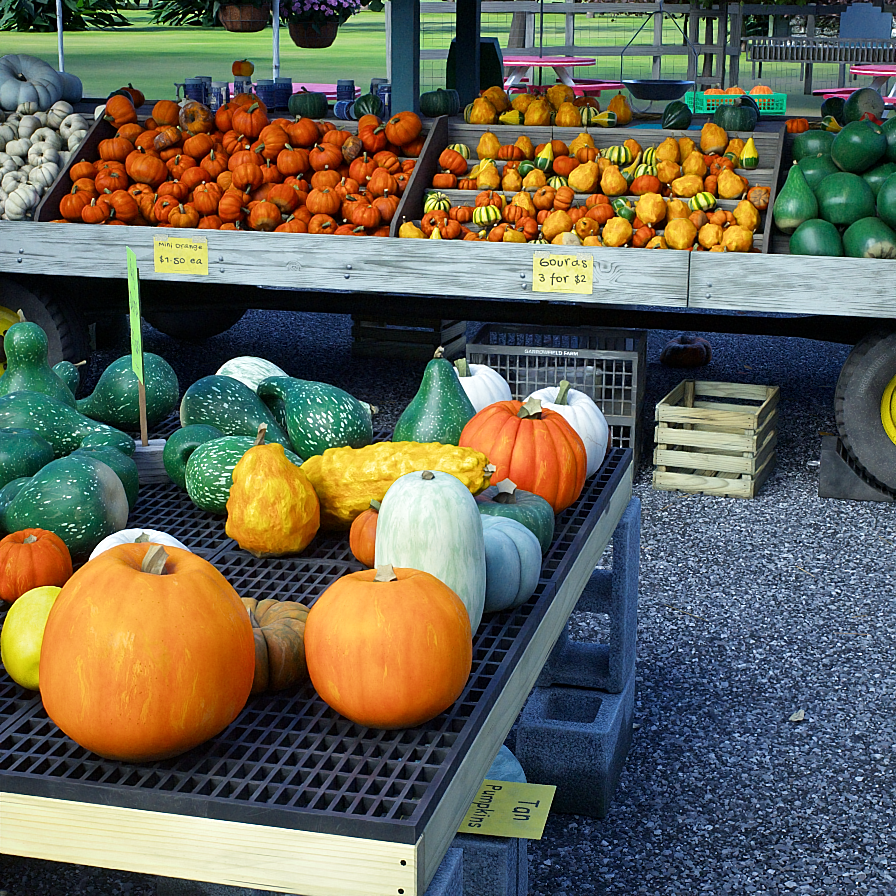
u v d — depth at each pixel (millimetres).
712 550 5362
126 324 8541
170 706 2151
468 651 2343
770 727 4077
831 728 4083
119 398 3827
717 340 8554
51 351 6477
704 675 4392
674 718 4123
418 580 2336
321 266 5910
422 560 2516
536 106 6438
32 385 3631
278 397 3667
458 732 2393
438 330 7958
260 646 2425
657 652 4536
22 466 3266
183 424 3681
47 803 2200
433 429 3437
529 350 6006
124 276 6099
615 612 3716
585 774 3605
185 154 6418
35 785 2200
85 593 2184
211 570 2259
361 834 2101
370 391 7388
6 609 2822
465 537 2530
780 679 4358
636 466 6232
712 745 3979
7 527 3040
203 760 2253
